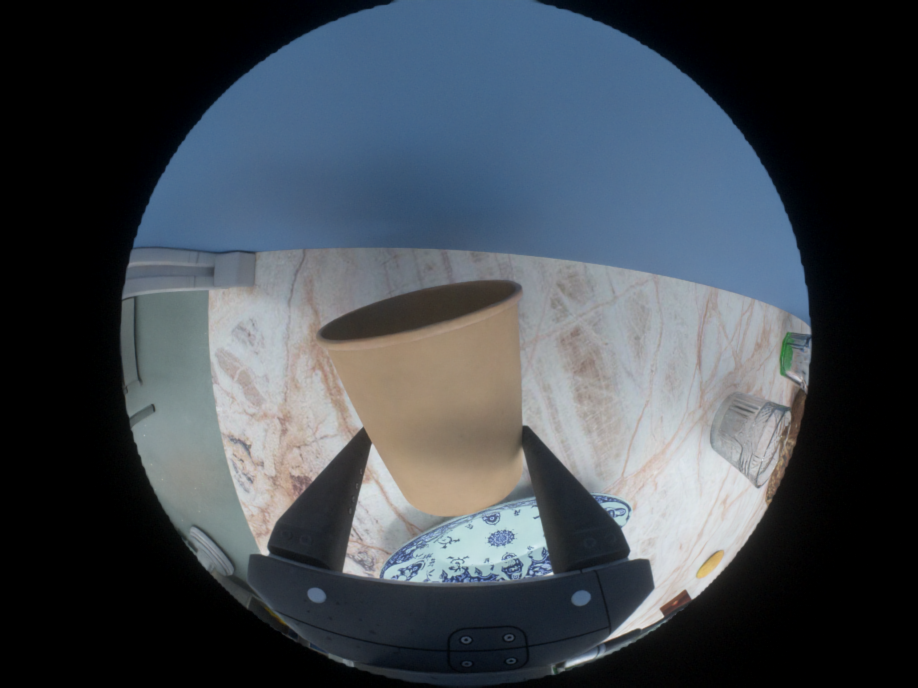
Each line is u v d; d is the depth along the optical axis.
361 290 0.227
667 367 0.246
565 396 0.244
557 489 0.113
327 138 0.053
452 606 0.063
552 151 0.059
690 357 0.246
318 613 0.052
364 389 0.120
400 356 0.109
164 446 0.998
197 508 1.054
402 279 0.227
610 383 0.245
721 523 0.290
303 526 0.085
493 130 0.052
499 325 0.122
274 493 0.248
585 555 0.080
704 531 0.287
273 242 0.180
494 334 0.121
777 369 0.258
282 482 0.246
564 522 0.096
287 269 0.222
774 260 0.082
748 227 0.065
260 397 0.234
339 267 0.224
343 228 0.151
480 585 0.078
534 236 0.156
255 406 0.235
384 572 0.222
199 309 0.928
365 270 0.225
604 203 0.088
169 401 0.969
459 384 0.118
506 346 0.129
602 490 0.259
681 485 0.267
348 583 0.065
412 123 0.050
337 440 0.242
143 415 0.828
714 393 0.253
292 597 0.054
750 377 0.255
